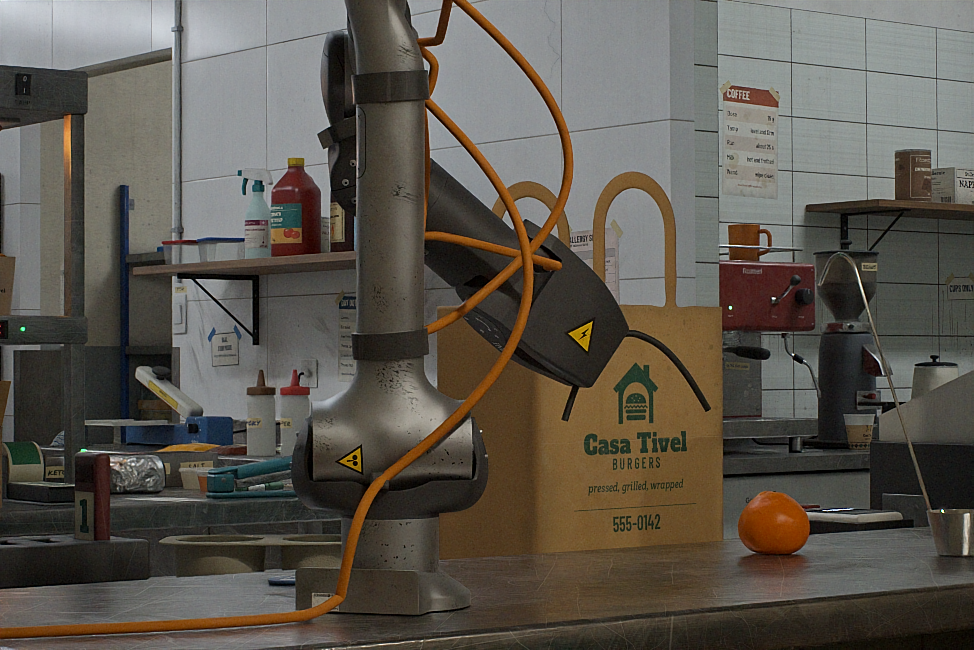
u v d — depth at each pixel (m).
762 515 1.946
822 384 6.049
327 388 6.308
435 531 1.539
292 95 6.457
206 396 6.804
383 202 1.518
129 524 3.635
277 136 6.515
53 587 1.689
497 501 2.151
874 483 2.703
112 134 8.654
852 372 6.006
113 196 8.652
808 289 5.728
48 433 7.804
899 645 2.004
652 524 2.203
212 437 6.227
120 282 8.657
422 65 1.527
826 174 6.480
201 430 6.237
